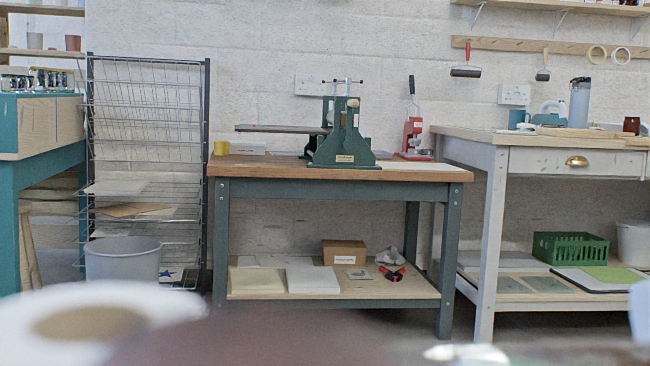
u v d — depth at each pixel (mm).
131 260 2158
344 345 240
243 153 2691
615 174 2401
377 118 2979
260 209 2958
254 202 2953
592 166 2381
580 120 2604
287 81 2889
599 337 2620
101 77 2761
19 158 2017
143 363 217
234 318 264
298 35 2864
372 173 2330
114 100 2631
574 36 3060
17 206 2093
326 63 2903
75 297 439
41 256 3454
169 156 2763
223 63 2833
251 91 2874
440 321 2497
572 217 3212
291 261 2856
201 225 2931
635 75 3141
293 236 3006
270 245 2991
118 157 2826
